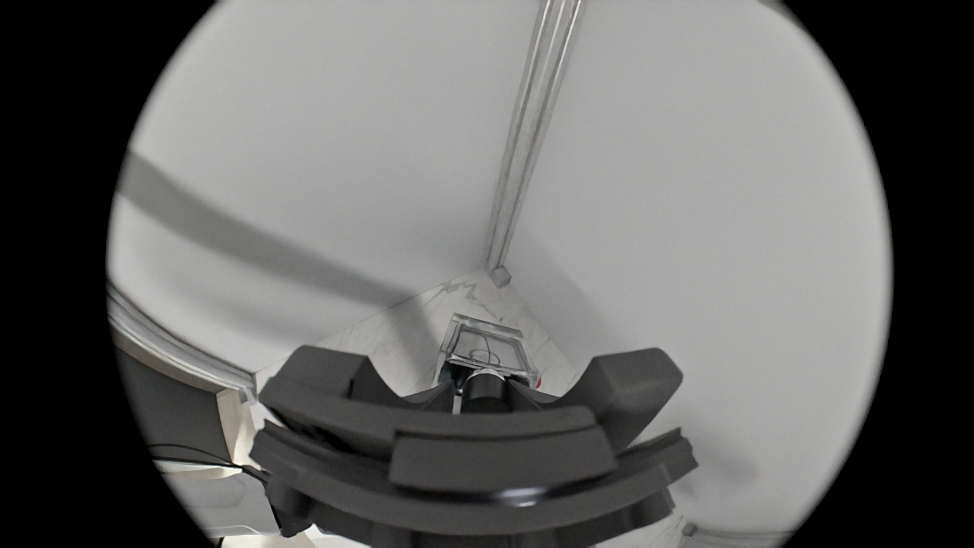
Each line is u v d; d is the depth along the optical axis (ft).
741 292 0.354
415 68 0.388
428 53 0.368
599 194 0.661
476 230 1.137
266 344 0.700
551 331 1.248
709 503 0.389
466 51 0.409
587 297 0.901
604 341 0.902
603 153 0.577
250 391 0.632
